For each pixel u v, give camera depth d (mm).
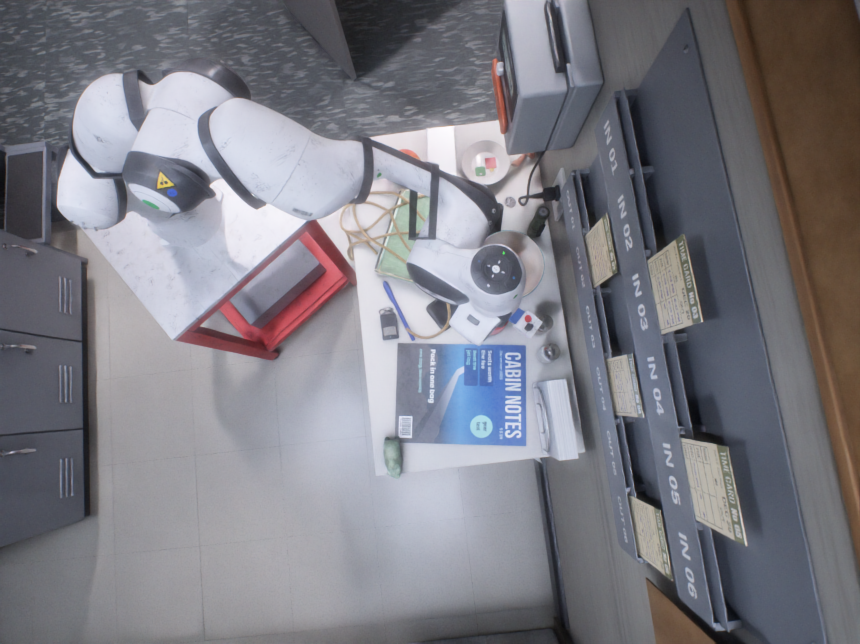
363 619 1787
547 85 780
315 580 1815
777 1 376
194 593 1827
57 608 1841
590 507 1172
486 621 1767
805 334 407
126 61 2182
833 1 326
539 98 787
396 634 1774
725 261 503
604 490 1040
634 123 674
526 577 1783
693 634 609
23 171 1875
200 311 1237
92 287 2028
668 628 689
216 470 1892
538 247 1128
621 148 648
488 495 1833
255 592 1818
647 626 872
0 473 1473
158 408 1939
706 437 584
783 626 475
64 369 1780
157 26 2201
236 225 1268
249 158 651
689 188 554
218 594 1823
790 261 391
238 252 1256
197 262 1257
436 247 781
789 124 381
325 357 1939
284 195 682
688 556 593
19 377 1584
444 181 782
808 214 373
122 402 1949
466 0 2148
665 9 562
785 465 446
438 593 1789
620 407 797
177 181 672
